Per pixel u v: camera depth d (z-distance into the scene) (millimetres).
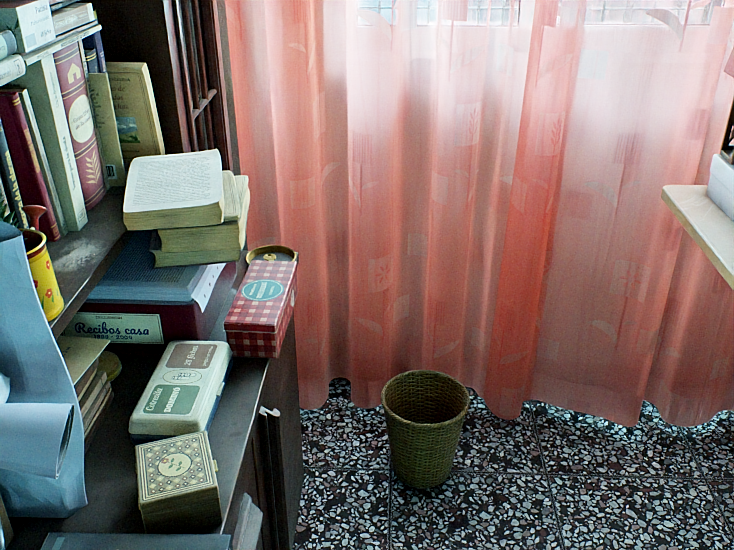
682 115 1570
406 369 2101
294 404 1448
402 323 2011
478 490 1806
